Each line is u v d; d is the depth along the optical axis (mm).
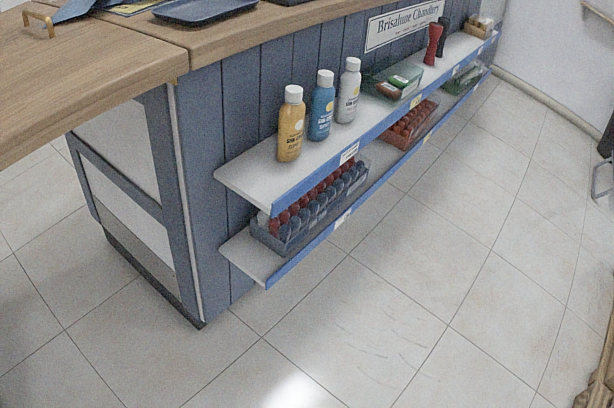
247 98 756
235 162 817
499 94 2356
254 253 958
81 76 497
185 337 1249
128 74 493
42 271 1418
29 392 1098
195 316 1172
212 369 1176
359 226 1542
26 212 1626
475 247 1455
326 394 1110
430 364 1146
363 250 1464
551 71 2153
